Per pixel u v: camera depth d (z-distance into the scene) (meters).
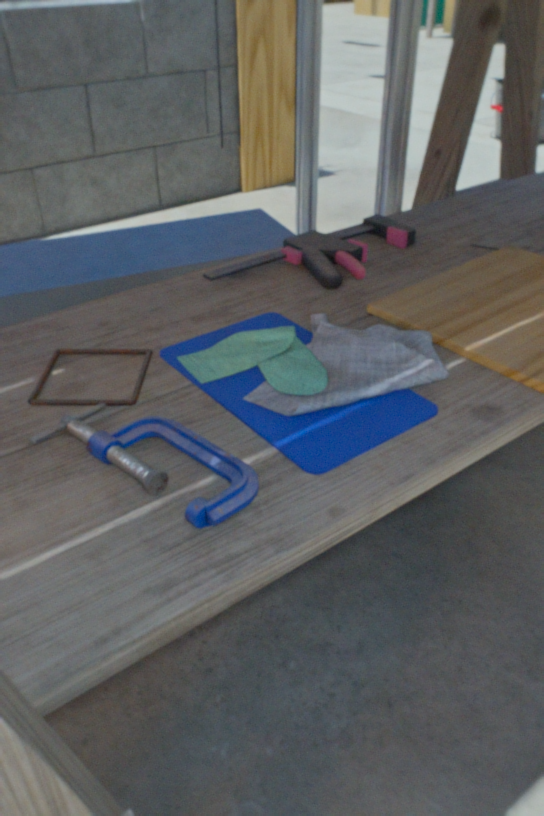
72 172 2.070
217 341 0.793
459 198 1.229
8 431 0.656
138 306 0.876
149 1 1.985
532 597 0.954
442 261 0.993
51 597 0.491
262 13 2.186
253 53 2.228
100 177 2.130
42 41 1.862
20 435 0.651
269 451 0.629
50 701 0.439
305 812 0.721
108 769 0.759
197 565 0.516
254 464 0.614
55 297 1.206
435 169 1.256
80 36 1.915
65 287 1.204
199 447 0.607
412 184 2.528
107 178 2.145
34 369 0.750
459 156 1.228
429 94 3.943
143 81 2.078
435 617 0.926
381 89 4.075
